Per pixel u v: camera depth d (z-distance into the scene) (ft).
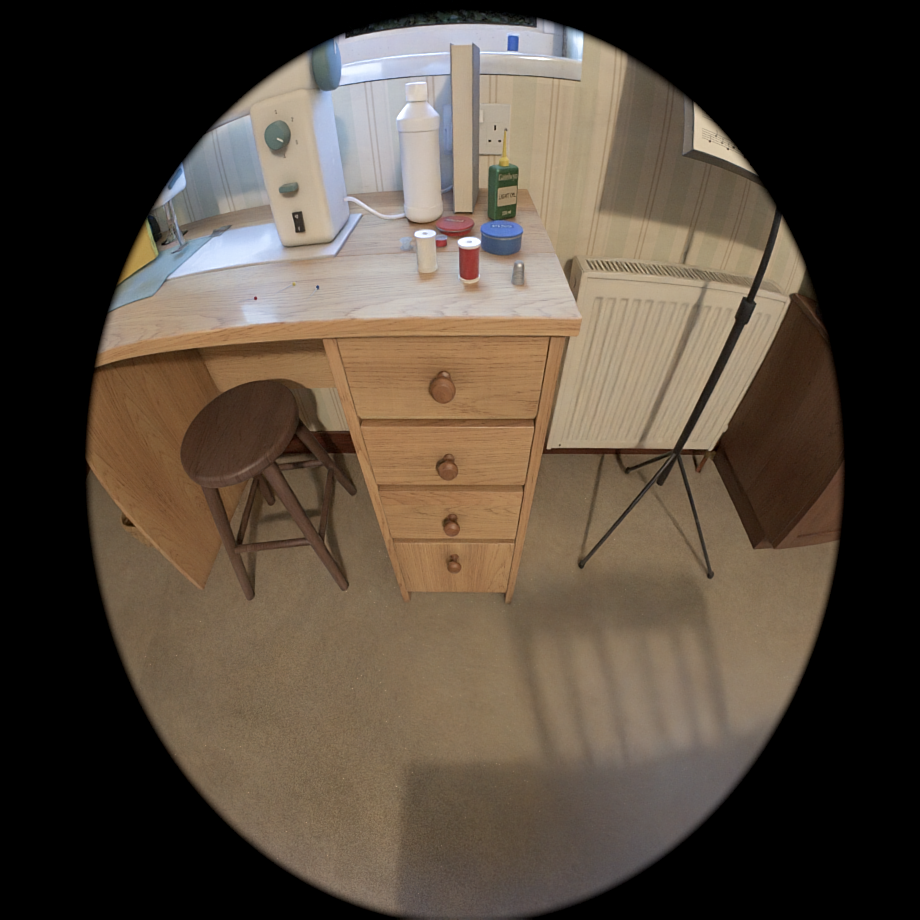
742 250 2.563
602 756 2.430
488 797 2.305
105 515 3.718
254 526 3.670
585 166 2.286
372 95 2.007
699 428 3.436
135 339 1.287
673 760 2.363
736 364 2.887
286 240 1.678
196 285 1.554
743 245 2.533
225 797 2.183
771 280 2.561
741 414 3.588
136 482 2.426
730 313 2.560
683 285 2.450
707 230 2.499
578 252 2.709
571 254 2.722
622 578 3.286
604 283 2.472
